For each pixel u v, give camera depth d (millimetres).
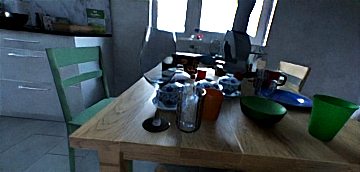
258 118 400
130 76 1923
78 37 1243
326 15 1657
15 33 1201
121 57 1846
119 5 1661
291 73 1318
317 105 371
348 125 479
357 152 348
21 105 1410
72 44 1221
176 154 308
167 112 435
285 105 591
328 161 309
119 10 1677
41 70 1297
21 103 1403
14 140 1226
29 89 1356
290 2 1622
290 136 383
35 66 1286
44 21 1404
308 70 1127
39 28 1281
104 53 1648
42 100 1389
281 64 1444
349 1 1609
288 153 320
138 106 452
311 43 1754
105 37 1636
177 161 378
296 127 431
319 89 1934
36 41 1218
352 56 1793
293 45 1765
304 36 1731
